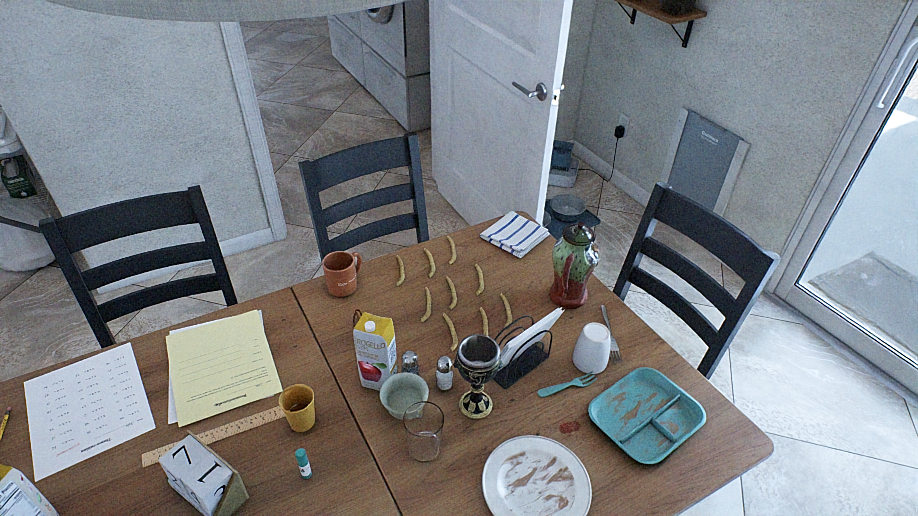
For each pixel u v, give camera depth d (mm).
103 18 2041
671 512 1108
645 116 2971
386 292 1548
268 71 4441
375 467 1169
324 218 1823
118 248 2547
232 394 1294
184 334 1424
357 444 1208
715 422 1258
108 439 1213
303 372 1346
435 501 1118
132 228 1602
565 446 1209
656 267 2788
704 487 1146
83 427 1234
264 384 1316
